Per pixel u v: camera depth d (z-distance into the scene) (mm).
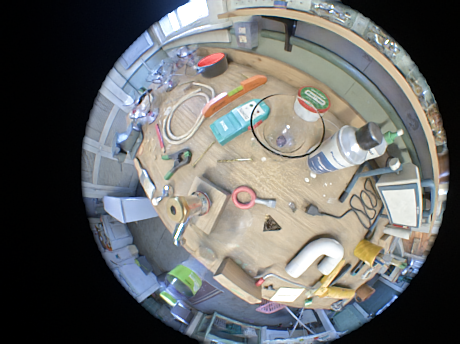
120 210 294
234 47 267
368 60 84
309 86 248
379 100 143
